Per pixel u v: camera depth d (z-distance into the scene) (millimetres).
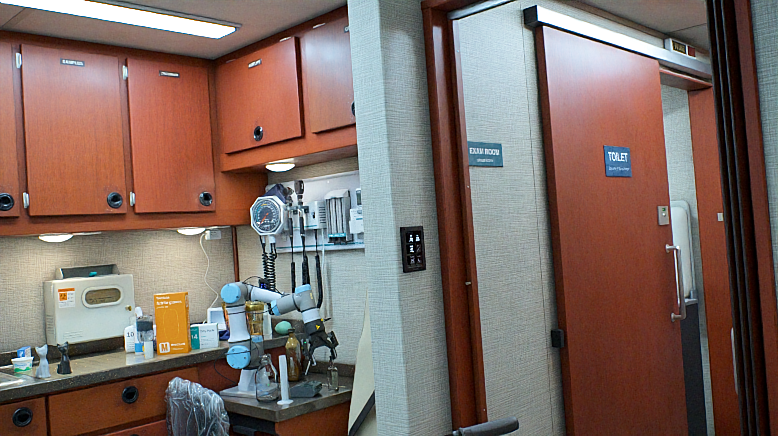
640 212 2901
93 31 2682
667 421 2950
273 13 2631
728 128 1429
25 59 2604
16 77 2597
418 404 1930
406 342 1914
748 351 1421
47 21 2526
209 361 2875
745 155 1440
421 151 2013
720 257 3729
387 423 1950
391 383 1935
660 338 2955
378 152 1944
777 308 1391
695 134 3801
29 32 2633
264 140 2924
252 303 3137
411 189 1972
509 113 2345
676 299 3100
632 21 3074
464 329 2040
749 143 1408
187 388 2452
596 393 2540
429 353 1977
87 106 2761
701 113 3776
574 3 2714
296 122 2774
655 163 3041
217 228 3284
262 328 3094
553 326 2446
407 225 1950
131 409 2604
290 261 3284
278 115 2853
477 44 2244
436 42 2042
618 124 2814
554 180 2443
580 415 2451
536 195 2425
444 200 2019
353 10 1997
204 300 3447
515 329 2282
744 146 1440
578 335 2478
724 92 1426
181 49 3016
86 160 2744
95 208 2756
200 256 3448
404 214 1944
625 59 2903
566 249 2460
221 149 3187
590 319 2545
